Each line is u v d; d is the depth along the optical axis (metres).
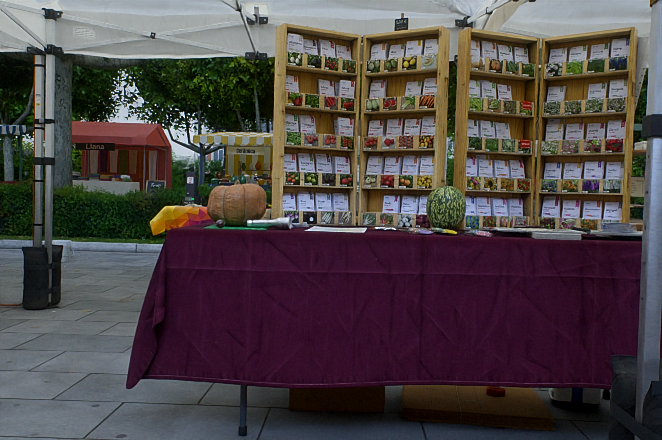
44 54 4.742
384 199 2.804
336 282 2.192
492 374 2.182
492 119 2.782
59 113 11.219
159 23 4.708
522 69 2.753
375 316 2.188
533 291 2.163
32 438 2.267
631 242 2.174
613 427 1.787
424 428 2.457
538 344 2.156
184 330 2.224
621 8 4.483
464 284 2.183
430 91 2.686
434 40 2.684
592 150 2.664
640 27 4.630
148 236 9.973
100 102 28.827
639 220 7.174
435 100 2.636
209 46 4.645
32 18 4.510
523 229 2.344
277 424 2.455
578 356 2.173
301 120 2.744
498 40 2.776
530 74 2.770
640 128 4.531
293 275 2.196
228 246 2.208
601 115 2.688
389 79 2.810
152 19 4.706
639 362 1.669
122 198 9.906
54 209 9.933
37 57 4.717
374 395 2.624
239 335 2.204
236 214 2.373
